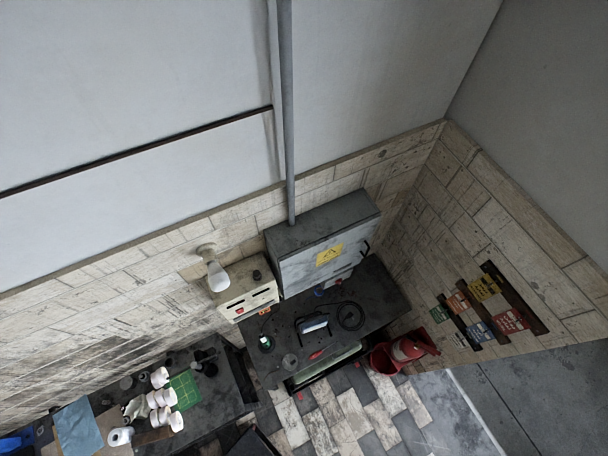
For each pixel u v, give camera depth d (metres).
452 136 1.056
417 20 0.673
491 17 0.770
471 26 0.764
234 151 0.739
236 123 0.674
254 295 1.170
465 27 0.757
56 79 0.453
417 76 0.824
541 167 0.840
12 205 0.584
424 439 2.215
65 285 0.818
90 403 1.551
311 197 1.045
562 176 0.799
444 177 1.170
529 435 2.226
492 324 1.226
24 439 1.466
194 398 1.563
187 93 0.567
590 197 0.758
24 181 0.557
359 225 1.085
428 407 2.311
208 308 1.439
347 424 2.257
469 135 1.015
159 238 0.843
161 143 0.615
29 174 0.551
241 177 0.828
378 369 2.428
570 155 0.762
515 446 2.194
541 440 2.211
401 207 1.526
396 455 2.169
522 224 0.941
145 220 0.790
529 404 2.320
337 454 2.171
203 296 1.300
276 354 1.696
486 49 0.849
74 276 0.806
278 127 0.742
